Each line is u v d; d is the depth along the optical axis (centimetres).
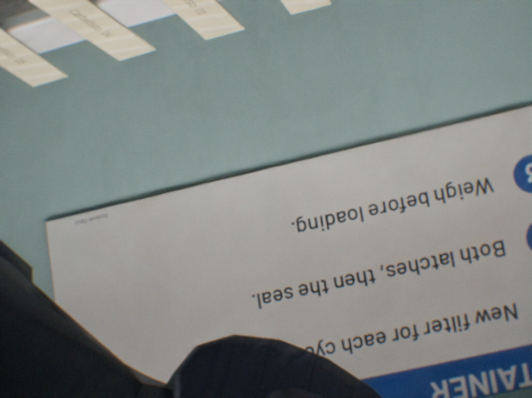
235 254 71.8
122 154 75.5
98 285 73.7
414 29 72.2
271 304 70.6
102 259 74.0
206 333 71.3
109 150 75.8
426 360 67.6
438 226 69.0
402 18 72.5
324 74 73.1
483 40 70.9
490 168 68.8
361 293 69.4
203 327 71.4
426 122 70.8
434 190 69.4
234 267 71.7
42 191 76.5
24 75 62.6
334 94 72.7
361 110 72.0
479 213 68.5
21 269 6.8
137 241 73.6
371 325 68.8
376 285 69.2
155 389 6.0
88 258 74.2
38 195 76.5
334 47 73.3
